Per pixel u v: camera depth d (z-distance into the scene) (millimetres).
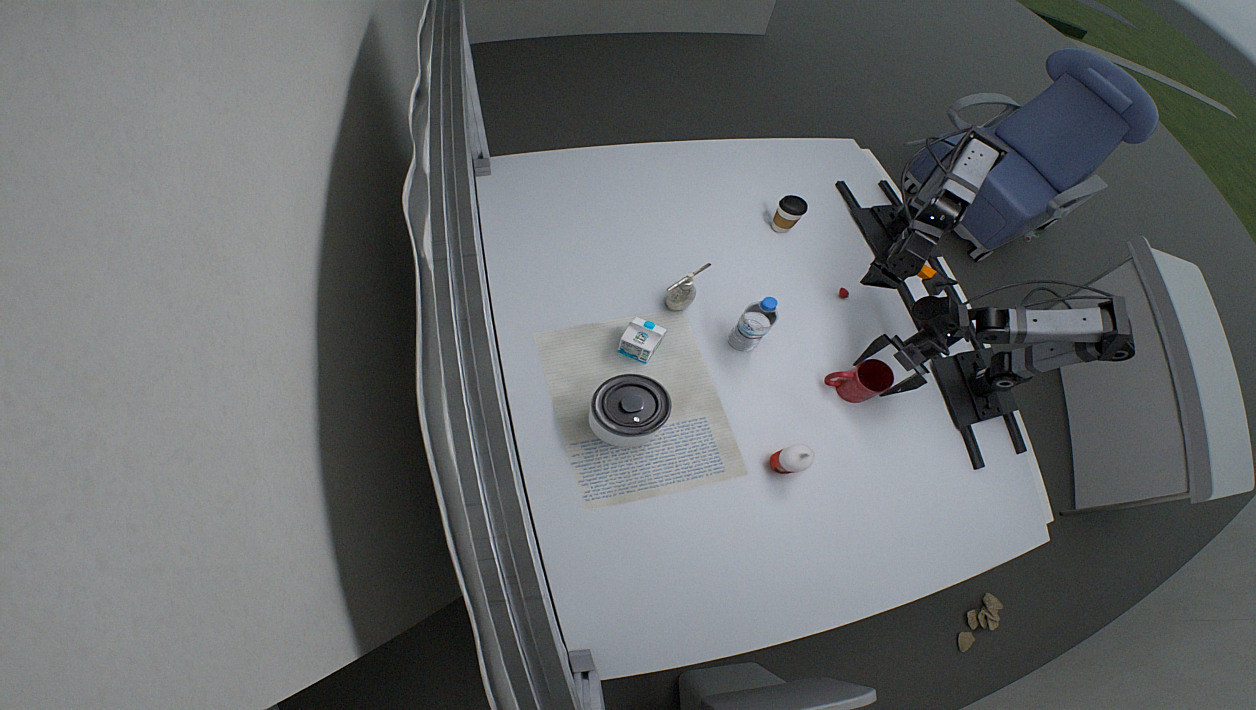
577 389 1014
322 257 563
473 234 459
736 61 2842
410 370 900
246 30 352
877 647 1432
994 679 1328
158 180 256
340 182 654
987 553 876
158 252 259
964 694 1308
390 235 918
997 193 1836
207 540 246
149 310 246
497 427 382
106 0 159
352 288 661
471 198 480
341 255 633
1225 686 470
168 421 246
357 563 455
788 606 834
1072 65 1538
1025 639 1403
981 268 2205
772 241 1201
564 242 1168
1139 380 1393
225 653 208
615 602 832
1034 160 1949
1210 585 1121
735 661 1419
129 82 208
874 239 1194
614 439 909
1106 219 2517
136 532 188
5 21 92
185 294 287
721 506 922
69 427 164
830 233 1225
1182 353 1157
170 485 231
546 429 975
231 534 274
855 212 1231
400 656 1370
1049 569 1544
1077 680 1072
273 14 403
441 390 479
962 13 3904
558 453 955
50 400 155
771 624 817
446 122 542
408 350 916
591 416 909
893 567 868
